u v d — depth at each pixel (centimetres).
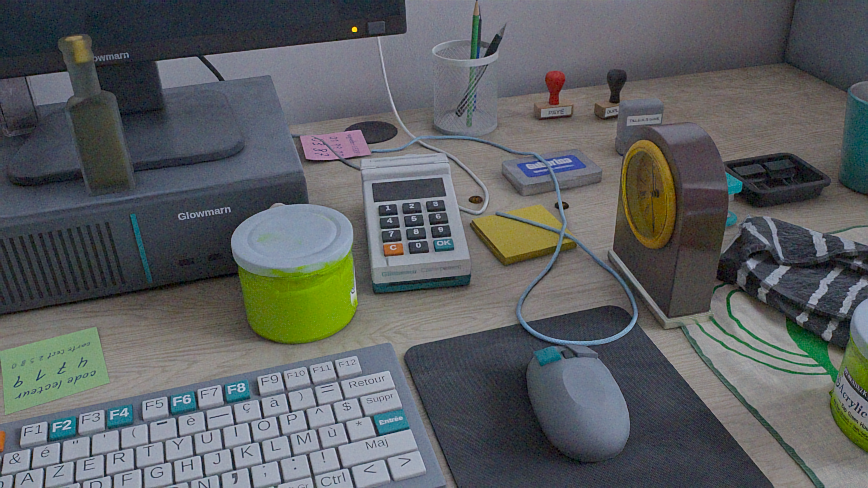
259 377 56.6
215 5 68.1
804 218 77.5
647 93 107.3
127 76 76.7
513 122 100.0
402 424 53.1
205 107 79.9
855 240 73.4
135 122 77.1
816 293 62.9
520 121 100.3
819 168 86.7
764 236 67.0
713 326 63.2
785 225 69.9
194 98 82.2
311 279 60.1
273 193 68.2
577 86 113.3
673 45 114.0
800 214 78.2
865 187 80.6
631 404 55.7
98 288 68.0
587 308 66.0
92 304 68.7
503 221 77.0
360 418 53.9
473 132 96.2
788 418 54.2
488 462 51.5
